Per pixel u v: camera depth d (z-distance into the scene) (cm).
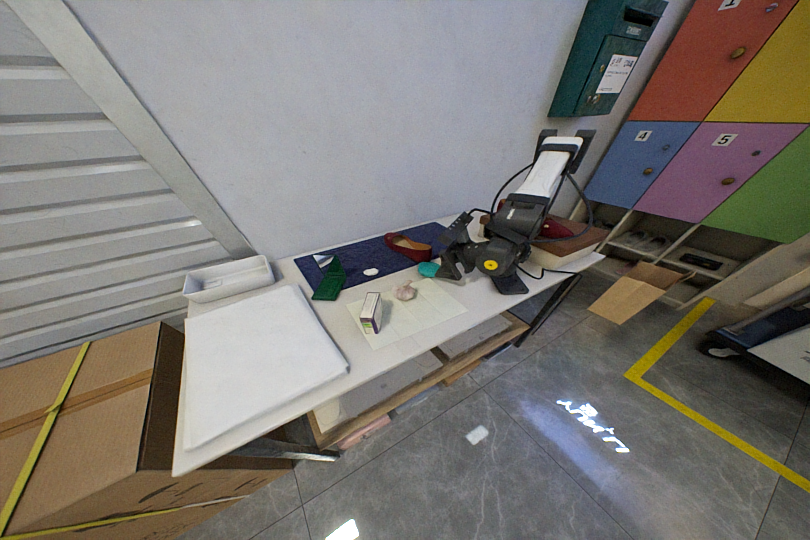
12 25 31.2
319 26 45.3
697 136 99.6
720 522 67.5
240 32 41.2
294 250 75.6
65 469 35.4
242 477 61.2
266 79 46.6
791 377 85.5
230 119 48.0
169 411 46.6
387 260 70.0
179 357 59.2
